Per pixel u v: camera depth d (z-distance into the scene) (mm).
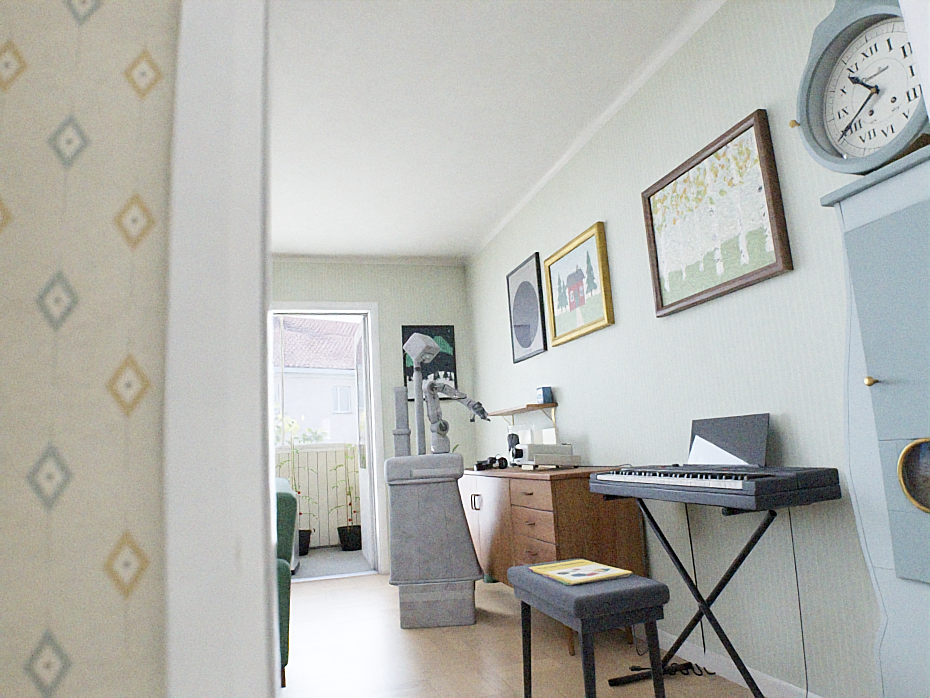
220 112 420
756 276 2031
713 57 2262
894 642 1363
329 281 4946
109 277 392
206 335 391
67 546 357
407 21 2285
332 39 2357
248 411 393
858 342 1470
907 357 1330
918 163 1306
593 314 3138
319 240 4589
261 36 444
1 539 348
